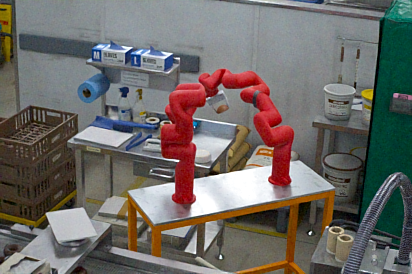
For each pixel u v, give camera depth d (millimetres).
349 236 3161
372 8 7912
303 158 5911
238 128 5769
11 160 5060
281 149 4175
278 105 5824
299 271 4664
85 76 6289
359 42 5398
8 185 5153
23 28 6323
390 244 3274
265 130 4107
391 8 4187
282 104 5810
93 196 5894
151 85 4893
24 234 3526
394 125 4138
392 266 3133
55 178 5328
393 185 2687
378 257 3196
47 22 6226
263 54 5718
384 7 7915
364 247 2567
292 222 4641
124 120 4939
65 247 3209
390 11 4087
